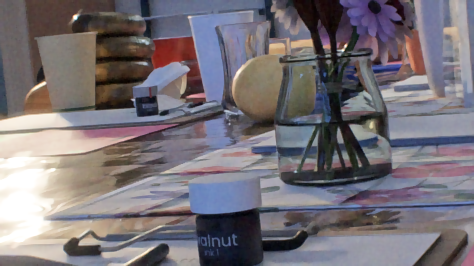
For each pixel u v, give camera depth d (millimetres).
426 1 1341
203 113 1404
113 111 1568
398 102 1336
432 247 502
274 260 497
